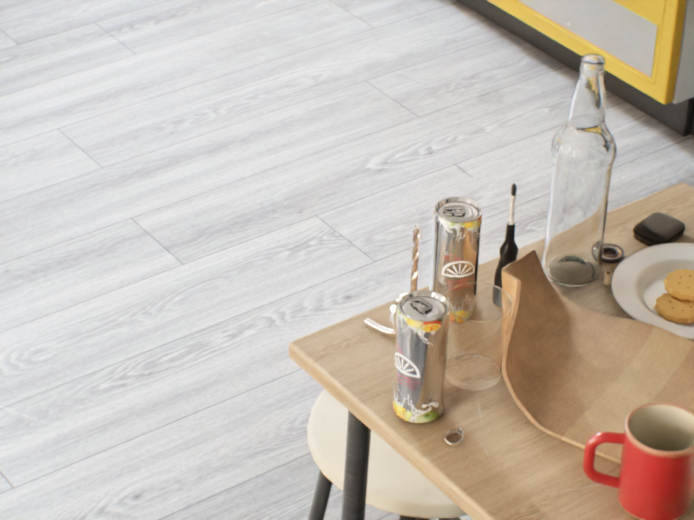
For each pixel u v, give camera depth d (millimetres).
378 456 2304
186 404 3096
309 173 3715
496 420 1911
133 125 3856
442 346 1854
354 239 3521
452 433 1892
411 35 4223
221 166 3729
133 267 3426
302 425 3059
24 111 3895
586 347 2011
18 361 3181
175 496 2905
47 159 3736
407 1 4368
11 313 3296
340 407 2383
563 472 1845
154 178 3685
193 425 3051
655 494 1761
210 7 4317
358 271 3433
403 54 4145
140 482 2930
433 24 4272
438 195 3658
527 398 1925
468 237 1987
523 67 4110
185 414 3074
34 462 2962
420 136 3847
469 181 3705
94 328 3266
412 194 3659
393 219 3582
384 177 3709
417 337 1837
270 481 2940
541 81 4058
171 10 4300
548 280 2093
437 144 3821
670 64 3718
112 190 3644
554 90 4026
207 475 2948
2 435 3015
